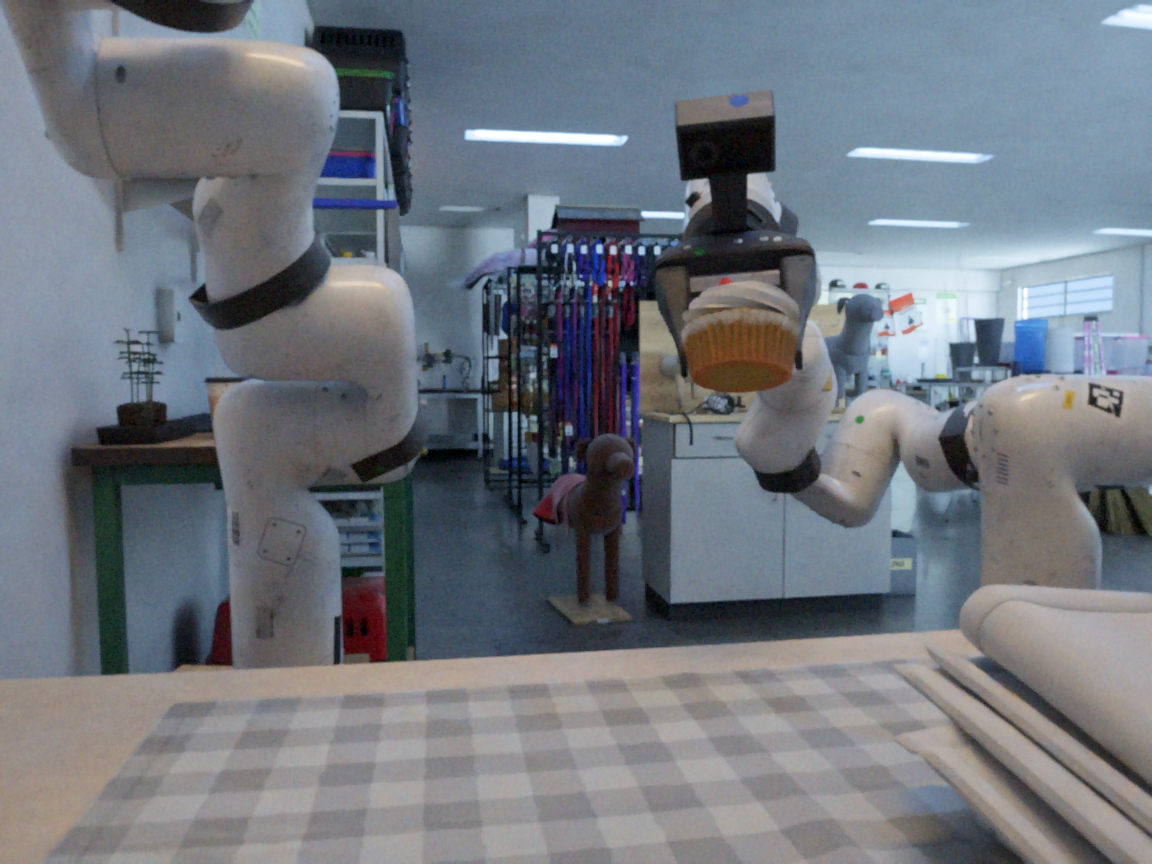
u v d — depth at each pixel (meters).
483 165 8.002
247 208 0.604
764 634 3.423
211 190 0.610
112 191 1.640
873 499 0.994
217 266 0.634
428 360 10.610
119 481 1.421
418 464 10.200
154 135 0.516
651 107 6.281
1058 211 10.153
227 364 0.692
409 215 10.458
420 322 11.265
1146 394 0.709
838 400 3.891
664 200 9.629
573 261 4.951
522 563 4.758
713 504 3.576
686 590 3.580
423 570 4.589
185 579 2.116
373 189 3.793
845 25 4.778
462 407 11.419
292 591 0.732
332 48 4.356
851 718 0.402
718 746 0.373
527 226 9.436
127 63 0.505
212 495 2.403
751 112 0.575
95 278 1.552
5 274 1.210
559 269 4.972
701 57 5.283
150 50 0.512
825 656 0.496
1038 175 8.332
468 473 9.229
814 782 0.338
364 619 2.309
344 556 3.823
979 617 0.312
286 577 0.730
